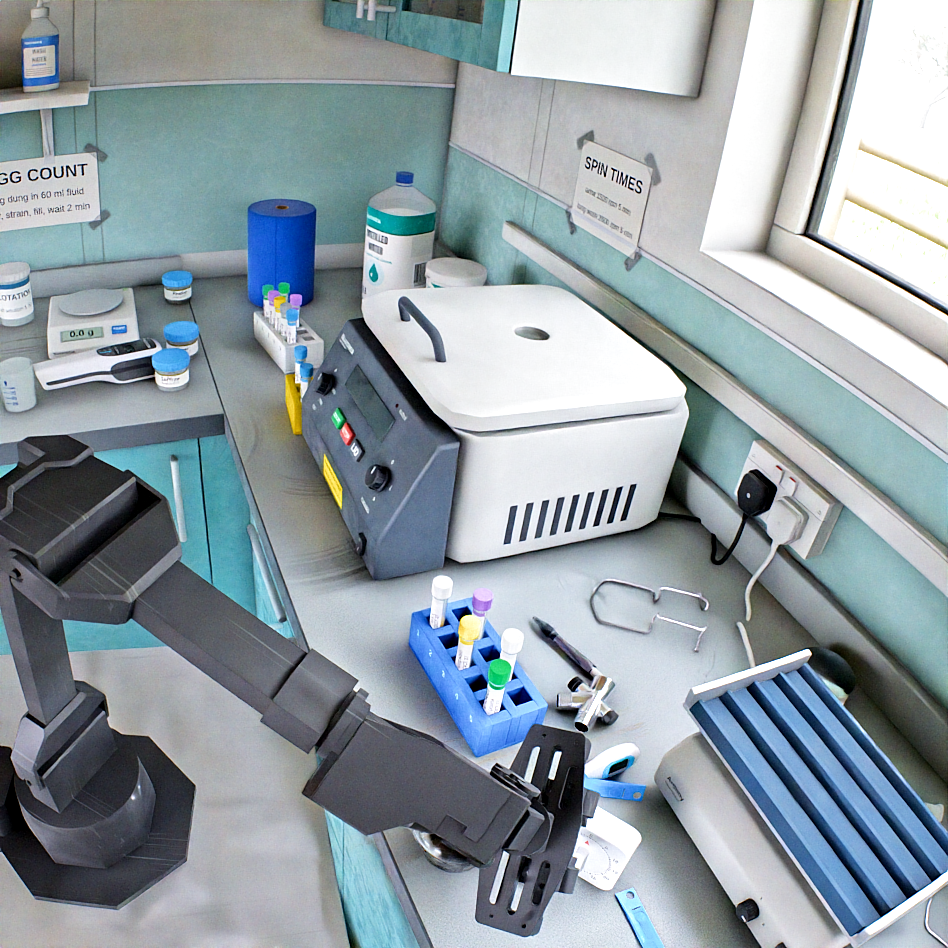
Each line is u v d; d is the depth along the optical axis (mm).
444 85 1654
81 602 406
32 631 520
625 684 855
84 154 1432
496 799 420
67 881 634
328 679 440
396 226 1489
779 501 929
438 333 906
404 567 933
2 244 1461
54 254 1525
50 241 1505
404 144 1705
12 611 497
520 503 944
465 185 1702
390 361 1004
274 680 428
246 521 1420
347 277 1774
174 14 1344
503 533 962
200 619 433
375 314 1032
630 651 899
